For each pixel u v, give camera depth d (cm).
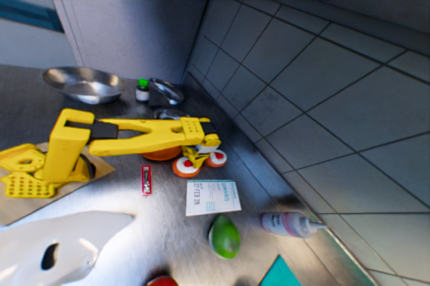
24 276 17.0
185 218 30.9
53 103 38.0
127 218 22.9
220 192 36.4
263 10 35.2
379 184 25.8
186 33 56.9
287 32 32.1
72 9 39.2
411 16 17.5
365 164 26.7
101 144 14.3
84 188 27.7
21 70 41.5
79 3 38.7
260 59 38.7
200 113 62.8
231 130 52.3
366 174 26.8
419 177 22.1
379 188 25.9
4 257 16.5
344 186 30.0
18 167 20.7
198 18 53.6
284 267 31.6
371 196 27.0
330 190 32.2
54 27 93.4
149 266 23.7
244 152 49.4
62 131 12.3
